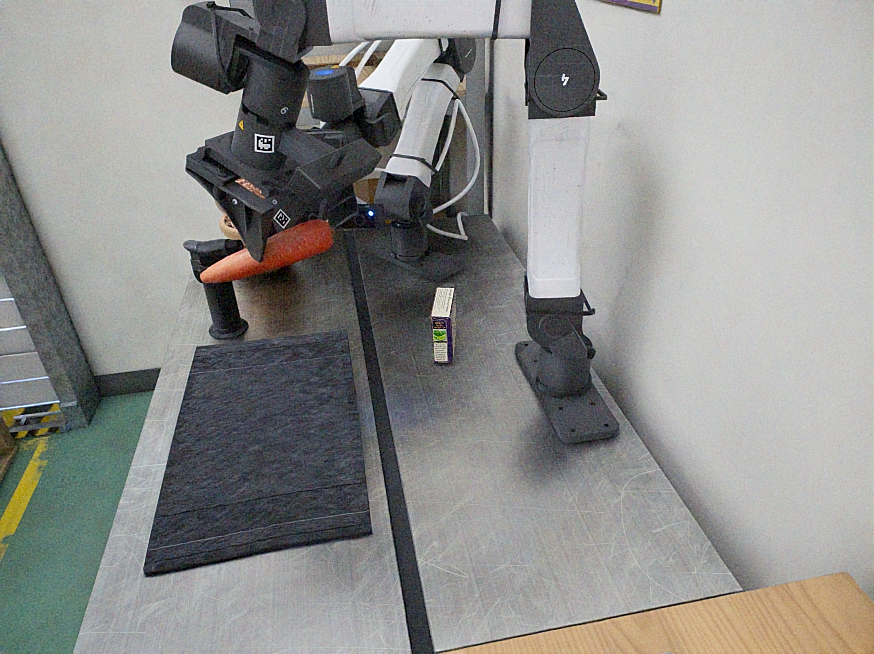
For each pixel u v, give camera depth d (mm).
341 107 825
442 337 838
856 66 410
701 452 657
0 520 1630
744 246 545
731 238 562
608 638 408
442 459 706
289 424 757
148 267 1868
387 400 798
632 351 788
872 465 438
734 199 551
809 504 506
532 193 654
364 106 870
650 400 756
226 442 733
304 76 613
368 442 733
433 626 537
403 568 594
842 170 431
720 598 430
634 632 411
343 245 1194
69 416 1904
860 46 405
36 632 1363
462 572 582
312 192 596
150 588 577
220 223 1063
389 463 712
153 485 685
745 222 540
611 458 700
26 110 1597
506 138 1211
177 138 1698
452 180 1789
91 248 1808
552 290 696
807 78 452
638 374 779
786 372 513
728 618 417
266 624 544
